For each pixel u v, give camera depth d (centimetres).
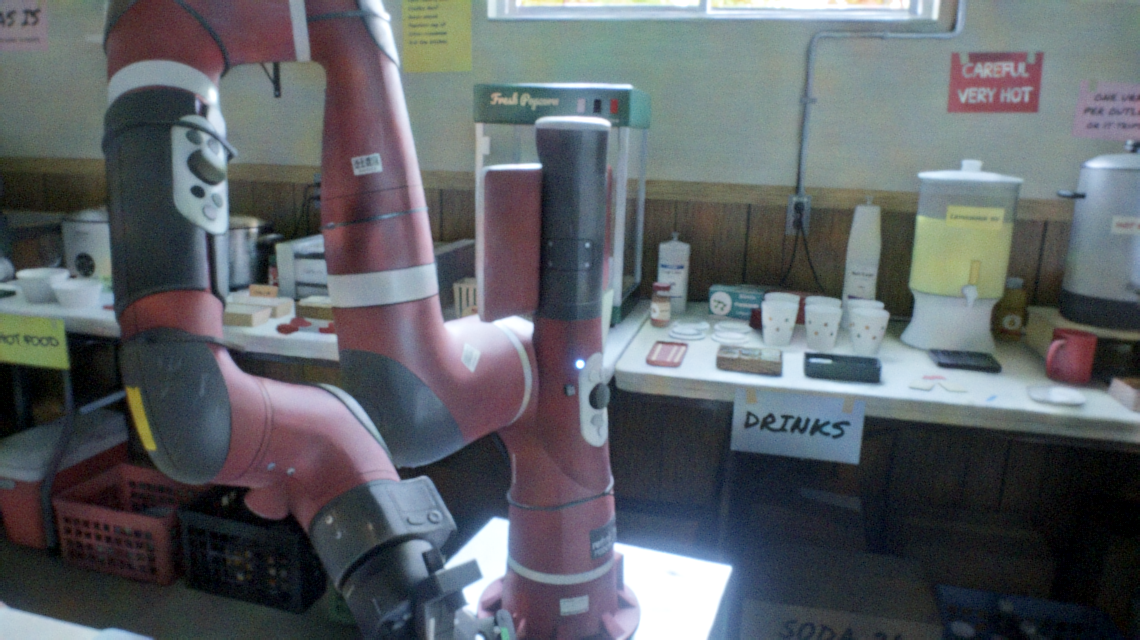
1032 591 194.2
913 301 215.8
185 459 54.6
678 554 215.1
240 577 210.6
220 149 65.4
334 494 61.4
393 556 59.1
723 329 190.8
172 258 57.5
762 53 211.4
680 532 213.6
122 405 286.9
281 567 196.8
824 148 212.9
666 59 217.7
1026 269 207.1
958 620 184.0
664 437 241.7
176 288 56.9
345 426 65.1
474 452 237.3
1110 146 196.1
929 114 204.8
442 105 235.9
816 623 165.0
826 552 186.6
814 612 164.6
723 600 110.7
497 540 119.2
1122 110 193.5
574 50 223.2
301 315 192.1
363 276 75.5
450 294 205.5
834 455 151.4
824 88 209.6
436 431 79.7
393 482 64.2
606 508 94.9
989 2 195.7
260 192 256.8
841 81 208.2
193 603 201.5
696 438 239.4
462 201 240.8
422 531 62.3
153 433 54.9
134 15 65.8
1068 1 191.4
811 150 213.9
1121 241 161.6
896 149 208.6
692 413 237.9
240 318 181.7
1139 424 137.4
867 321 172.4
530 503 93.2
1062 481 216.4
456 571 54.0
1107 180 162.0
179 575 211.9
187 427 54.5
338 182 74.8
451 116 236.0
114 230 59.2
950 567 198.0
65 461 227.2
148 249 57.5
